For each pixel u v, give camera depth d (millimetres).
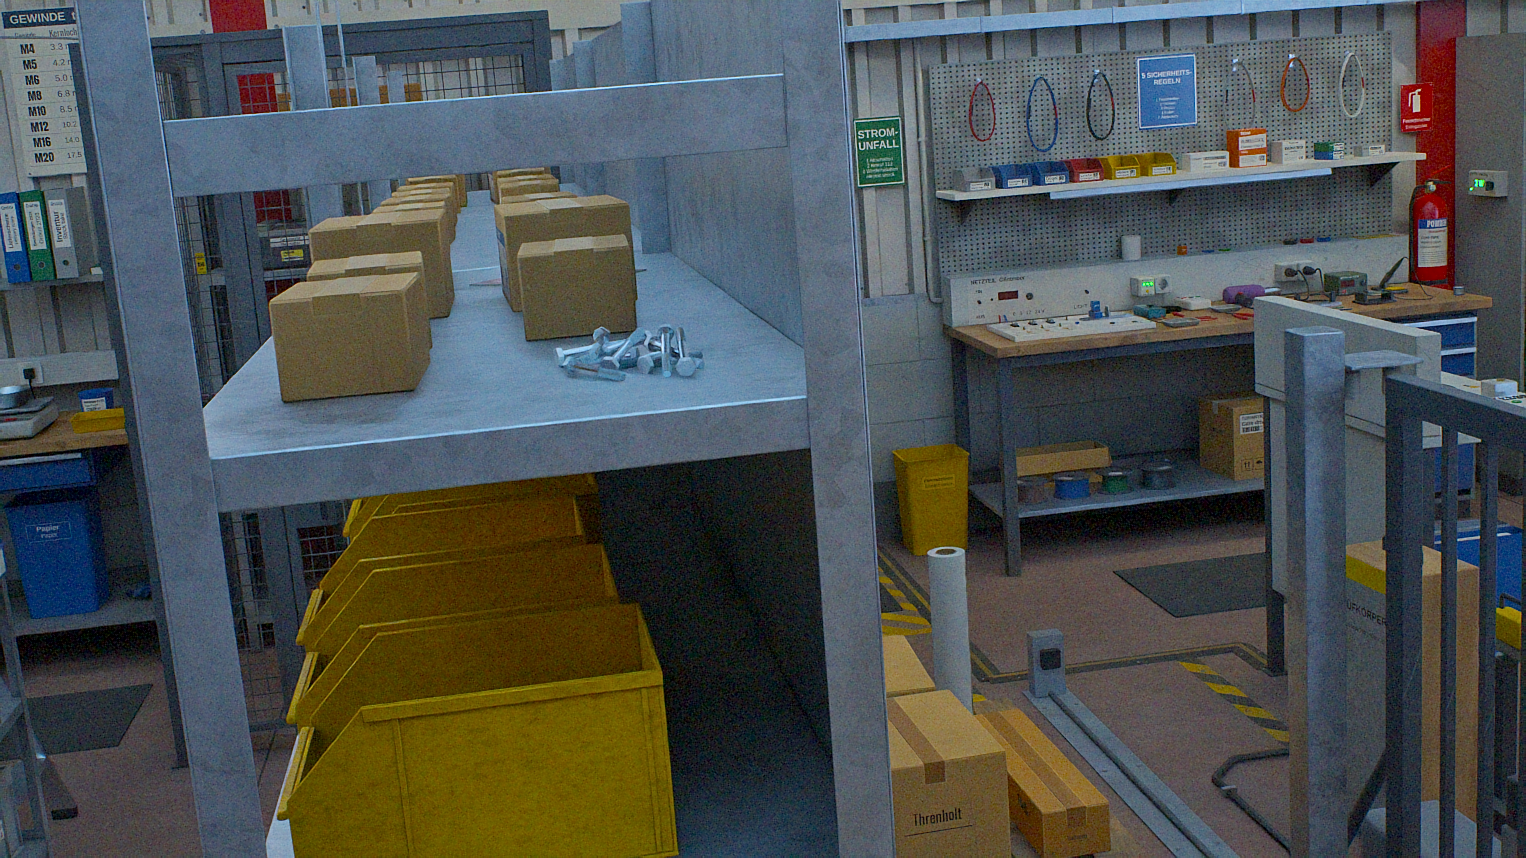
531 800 1040
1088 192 6658
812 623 1218
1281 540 5042
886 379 6946
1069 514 7187
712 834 1090
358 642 1178
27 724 4276
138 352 888
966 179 6770
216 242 6346
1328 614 3062
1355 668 4032
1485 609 2729
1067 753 4721
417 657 1159
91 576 6141
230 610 921
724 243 1468
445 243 1524
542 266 1253
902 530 6946
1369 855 3448
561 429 935
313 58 1817
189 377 894
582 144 907
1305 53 6943
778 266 1200
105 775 5110
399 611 1326
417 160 895
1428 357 4150
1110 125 6865
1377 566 3902
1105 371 7095
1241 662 5323
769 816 1110
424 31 4847
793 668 1332
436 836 1034
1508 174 6791
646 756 1046
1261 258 6934
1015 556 6405
